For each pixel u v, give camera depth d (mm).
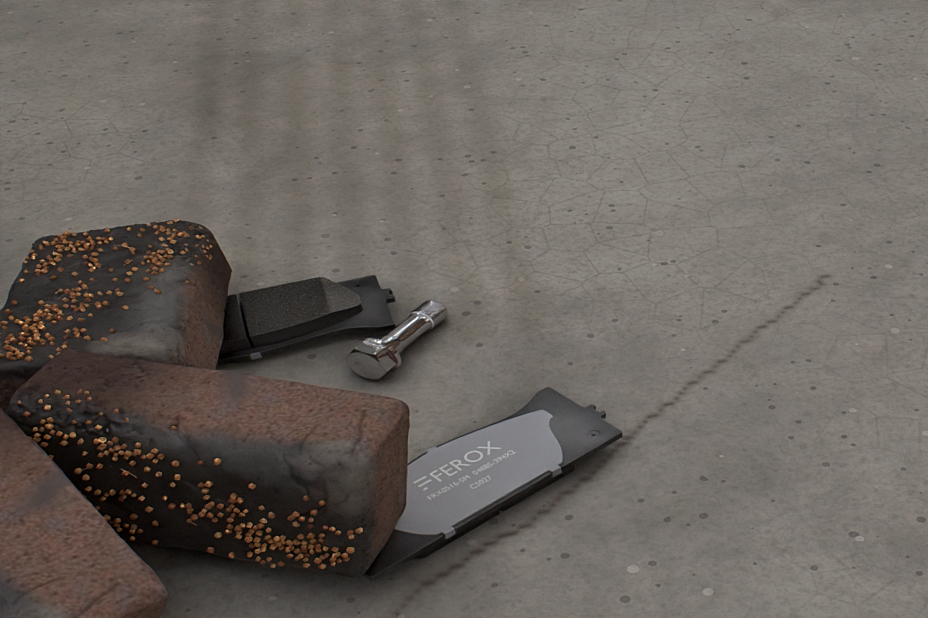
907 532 654
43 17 1111
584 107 992
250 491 582
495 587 626
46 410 590
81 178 911
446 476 664
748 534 653
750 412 723
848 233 861
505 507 663
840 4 1135
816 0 1142
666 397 733
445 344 769
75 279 716
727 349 766
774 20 1110
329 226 865
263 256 839
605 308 797
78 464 598
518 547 646
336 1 1138
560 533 653
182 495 594
